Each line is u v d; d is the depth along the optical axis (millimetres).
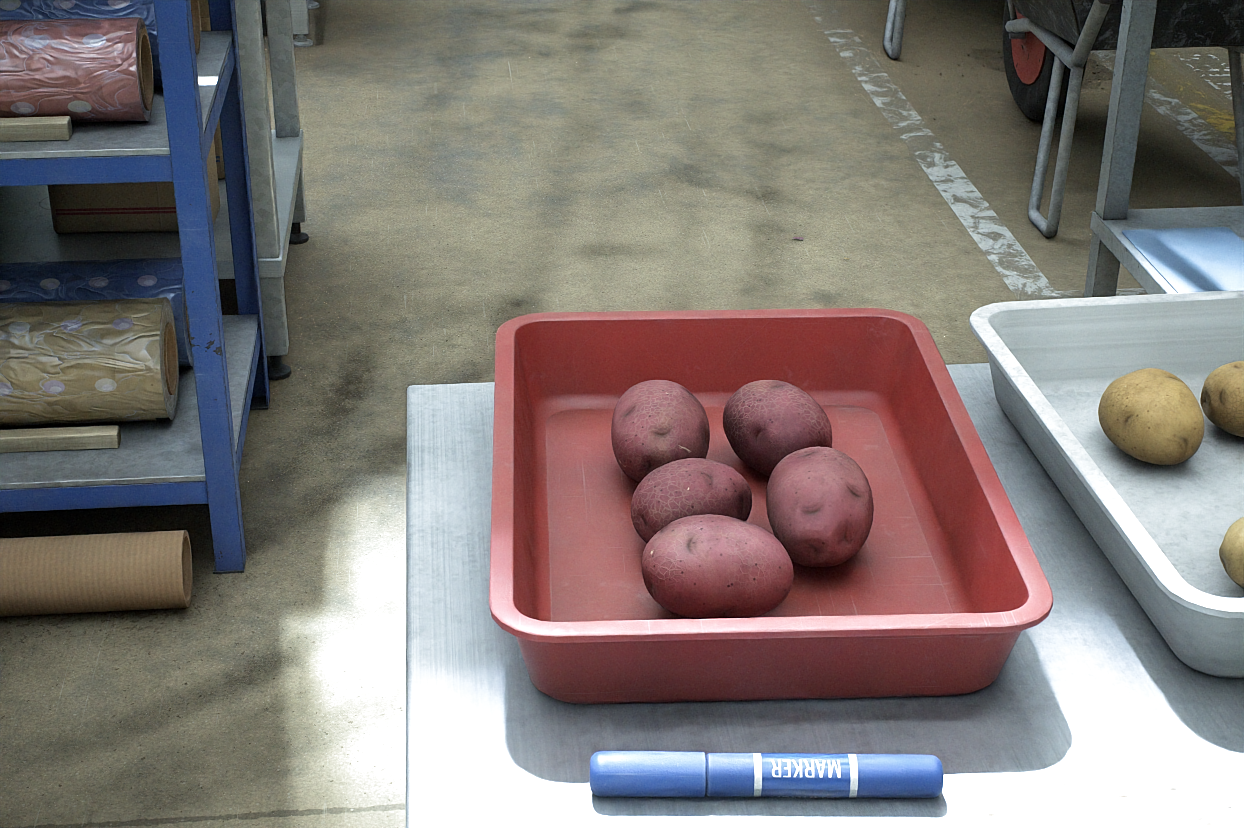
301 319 3003
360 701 2080
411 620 832
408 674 796
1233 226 2794
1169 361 1042
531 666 765
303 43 4395
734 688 768
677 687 766
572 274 3176
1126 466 958
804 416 920
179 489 2260
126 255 2720
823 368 1019
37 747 2002
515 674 795
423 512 918
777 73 4228
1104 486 843
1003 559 801
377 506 2468
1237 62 3384
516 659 805
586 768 739
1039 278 3172
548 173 3626
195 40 2402
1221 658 781
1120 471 953
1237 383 965
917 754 748
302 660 2150
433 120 3913
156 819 1898
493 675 795
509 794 724
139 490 2255
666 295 3098
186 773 1964
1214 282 2596
